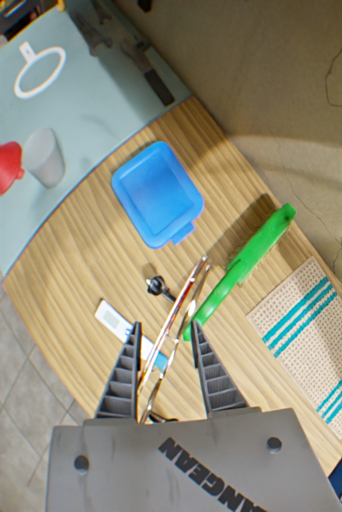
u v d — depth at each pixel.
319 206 0.503
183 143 0.449
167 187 0.399
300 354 0.564
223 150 0.491
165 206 0.399
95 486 0.063
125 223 0.401
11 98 0.203
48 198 0.312
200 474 0.085
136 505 0.066
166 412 0.434
